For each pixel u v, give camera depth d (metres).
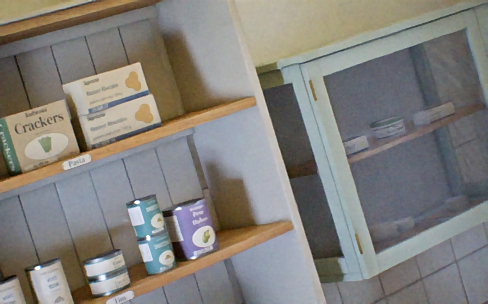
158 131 2.867
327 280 3.257
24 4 3.033
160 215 2.877
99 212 3.068
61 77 3.051
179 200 3.210
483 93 3.494
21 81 2.986
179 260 2.949
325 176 3.157
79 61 3.086
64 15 2.758
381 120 3.473
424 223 3.298
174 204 3.200
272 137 3.054
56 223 2.995
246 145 3.114
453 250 3.787
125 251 3.098
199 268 2.887
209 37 3.106
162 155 3.196
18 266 2.923
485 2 3.513
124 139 2.839
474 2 3.485
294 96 3.484
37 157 2.722
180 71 3.227
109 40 3.144
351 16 3.660
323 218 3.492
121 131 2.861
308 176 3.478
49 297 2.691
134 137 2.827
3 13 2.996
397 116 3.286
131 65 2.912
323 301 3.086
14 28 2.682
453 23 3.441
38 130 2.733
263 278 3.206
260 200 3.131
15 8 3.017
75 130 2.844
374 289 3.579
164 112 3.216
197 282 3.213
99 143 2.824
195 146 3.279
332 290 3.486
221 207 3.254
